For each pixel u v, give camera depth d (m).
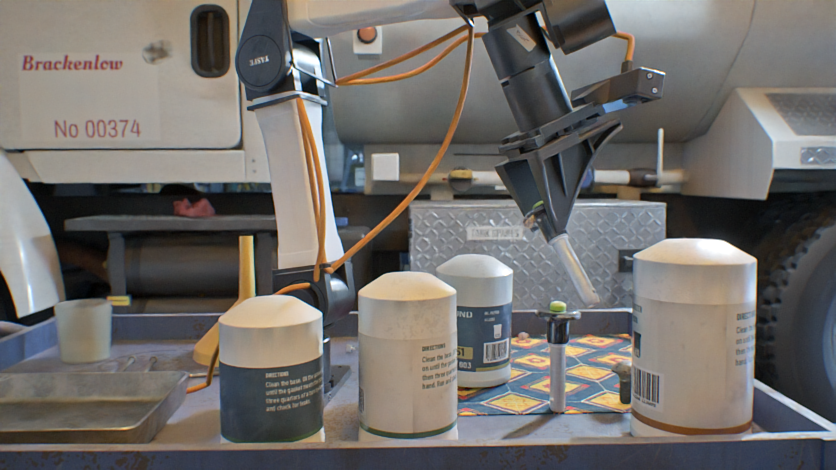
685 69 2.541
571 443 0.545
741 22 2.387
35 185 3.292
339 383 0.806
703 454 0.548
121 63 2.446
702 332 0.595
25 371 0.887
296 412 0.593
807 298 2.392
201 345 0.944
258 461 0.537
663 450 0.547
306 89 0.778
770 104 2.515
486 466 0.543
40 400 0.750
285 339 0.585
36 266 2.400
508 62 0.658
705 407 0.598
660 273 0.612
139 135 2.471
